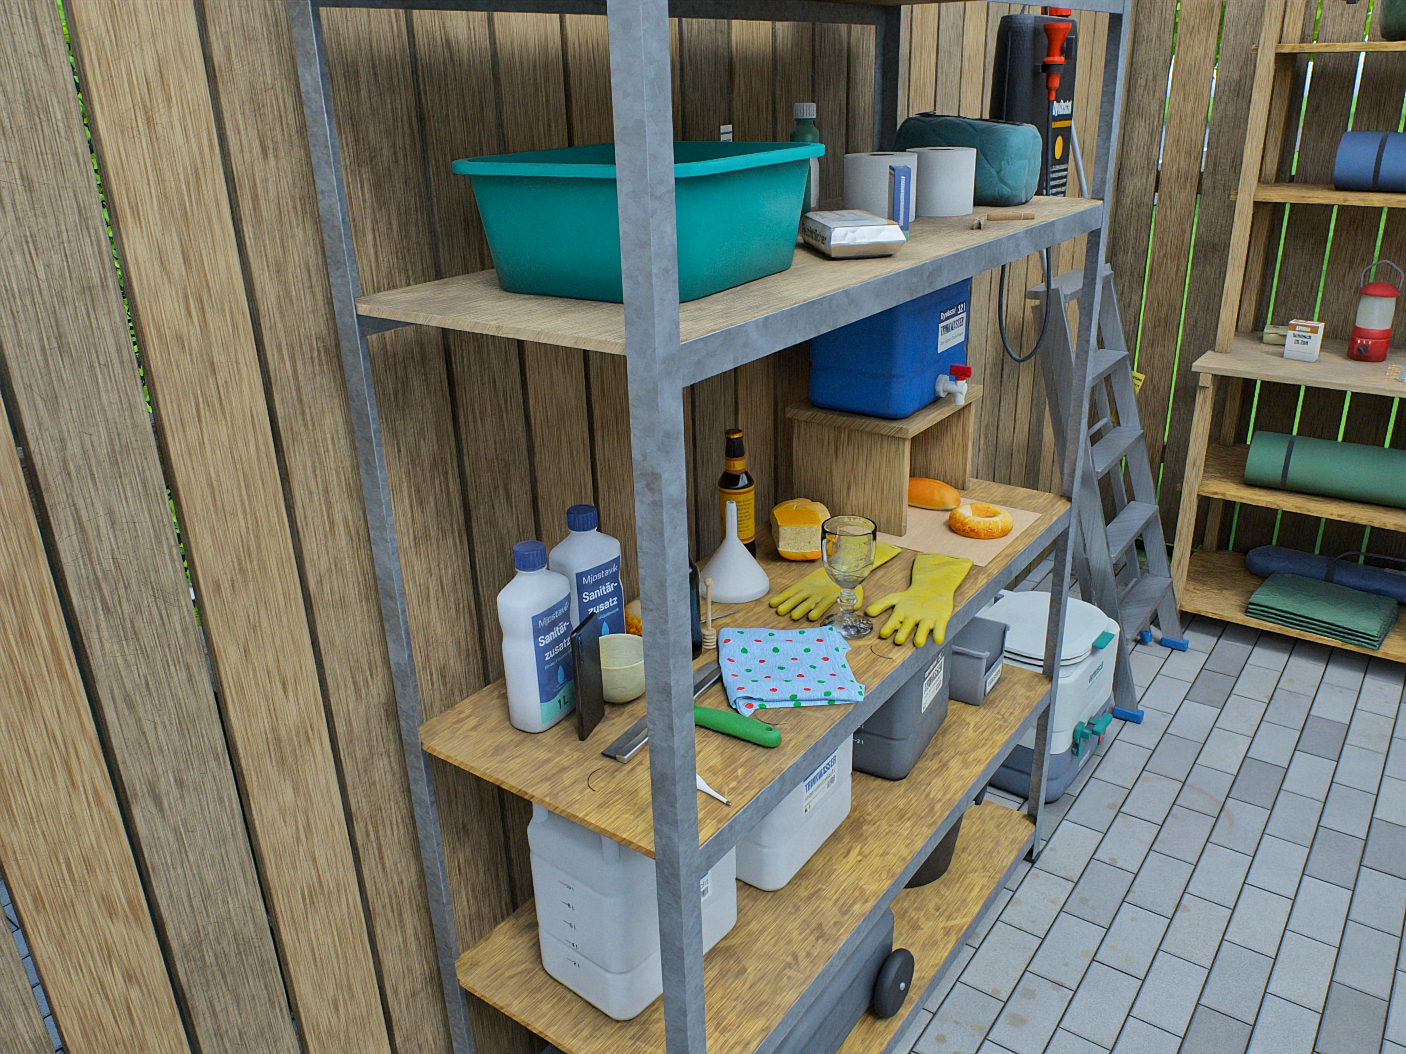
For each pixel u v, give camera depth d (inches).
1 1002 43.13
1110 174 73.26
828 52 77.99
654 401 37.94
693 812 45.55
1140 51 132.31
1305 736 111.49
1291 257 130.07
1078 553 114.35
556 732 55.22
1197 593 133.49
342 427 50.93
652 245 35.81
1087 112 124.65
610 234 43.11
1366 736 111.18
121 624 44.13
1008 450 126.00
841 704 56.94
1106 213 74.27
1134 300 142.45
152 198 41.58
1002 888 88.91
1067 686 97.13
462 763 53.16
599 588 58.42
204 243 43.63
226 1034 52.57
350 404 48.60
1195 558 142.89
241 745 49.92
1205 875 92.91
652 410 38.14
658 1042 56.42
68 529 41.63
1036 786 93.65
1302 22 121.62
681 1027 49.38
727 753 53.12
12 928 90.56
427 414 54.89
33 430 39.85
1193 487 125.12
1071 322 135.27
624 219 36.10
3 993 43.13
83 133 39.13
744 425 79.09
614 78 34.47
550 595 53.28
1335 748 109.38
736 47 69.18
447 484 56.95
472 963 61.83
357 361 47.26
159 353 43.07
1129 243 140.47
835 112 80.42
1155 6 129.73
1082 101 122.59
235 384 46.02
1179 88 131.17
